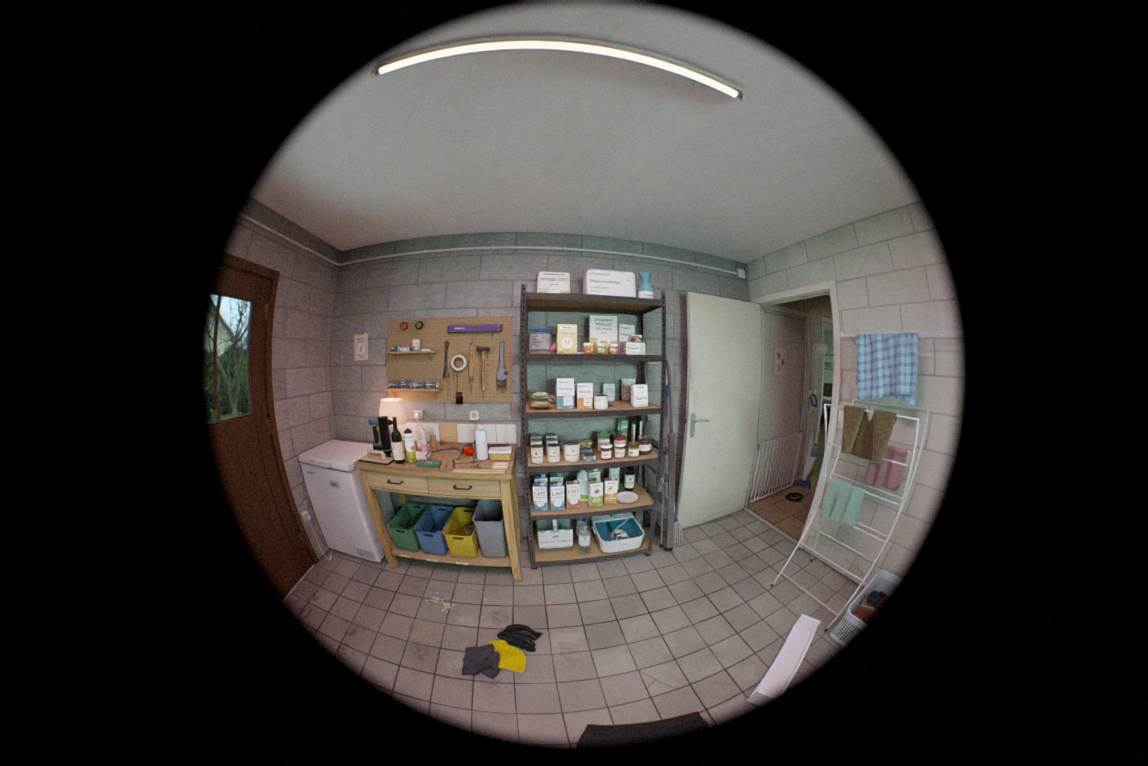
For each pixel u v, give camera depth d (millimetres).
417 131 685
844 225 1101
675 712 421
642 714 445
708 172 1062
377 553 1292
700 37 279
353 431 1722
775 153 760
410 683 438
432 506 1765
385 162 811
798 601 908
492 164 1052
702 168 1039
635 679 682
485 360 1891
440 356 1827
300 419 1233
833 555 1087
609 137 895
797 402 2554
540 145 946
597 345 1694
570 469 1635
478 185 1223
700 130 765
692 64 414
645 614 1166
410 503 1730
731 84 445
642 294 1760
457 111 638
